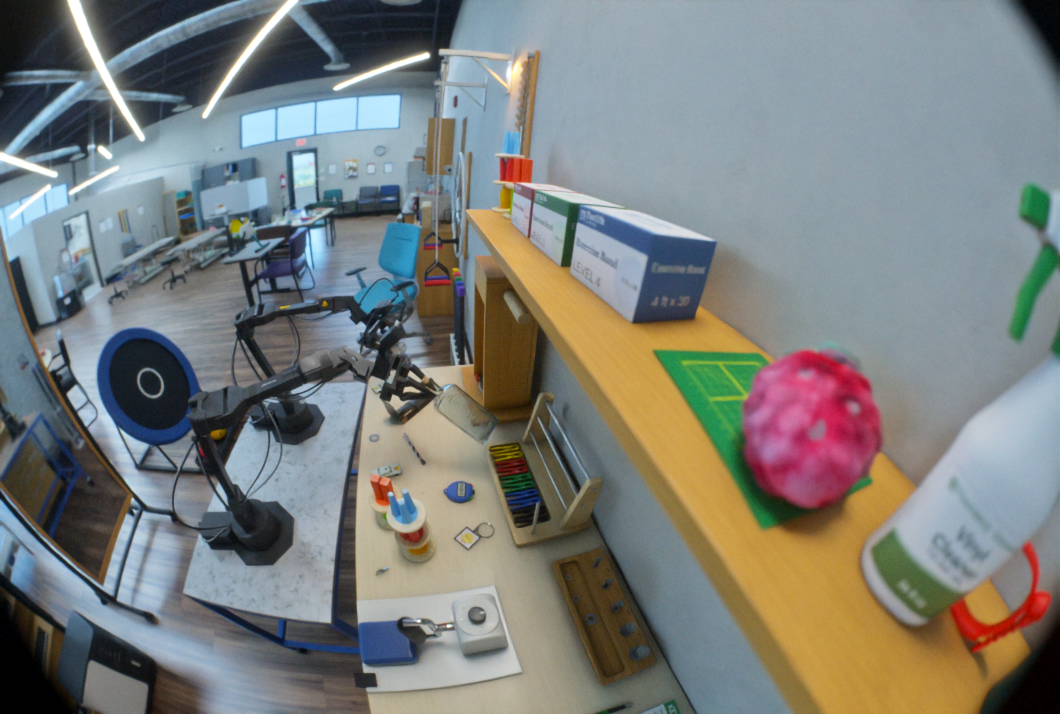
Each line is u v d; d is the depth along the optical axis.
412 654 0.392
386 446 0.875
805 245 0.251
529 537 0.671
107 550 0.441
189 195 5.773
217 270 4.276
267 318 0.745
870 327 0.194
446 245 3.041
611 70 0.500
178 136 4.796
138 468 1.077
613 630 0.487
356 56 6.015
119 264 2.910
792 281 0.272
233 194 5.081
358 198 8.244
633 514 0.583
